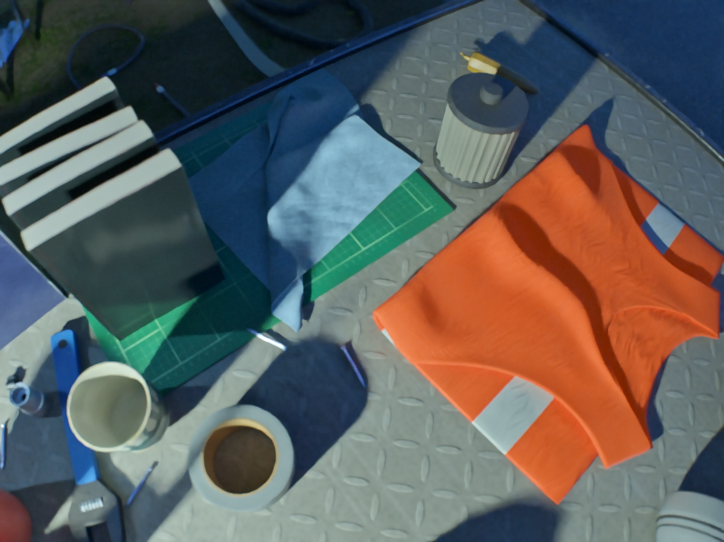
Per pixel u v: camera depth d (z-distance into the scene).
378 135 0.704
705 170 0.705
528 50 0.818
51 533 0.451
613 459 0.492
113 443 0.457
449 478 0.494
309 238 0.618
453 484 0.492
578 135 0.679
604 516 0.473
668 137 0.734
